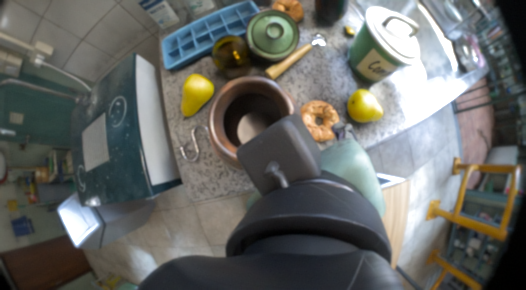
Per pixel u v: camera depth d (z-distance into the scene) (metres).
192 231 1.189
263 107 0.311
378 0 0.335
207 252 1.154
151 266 1.230
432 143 0.896
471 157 0.671
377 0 0.336
